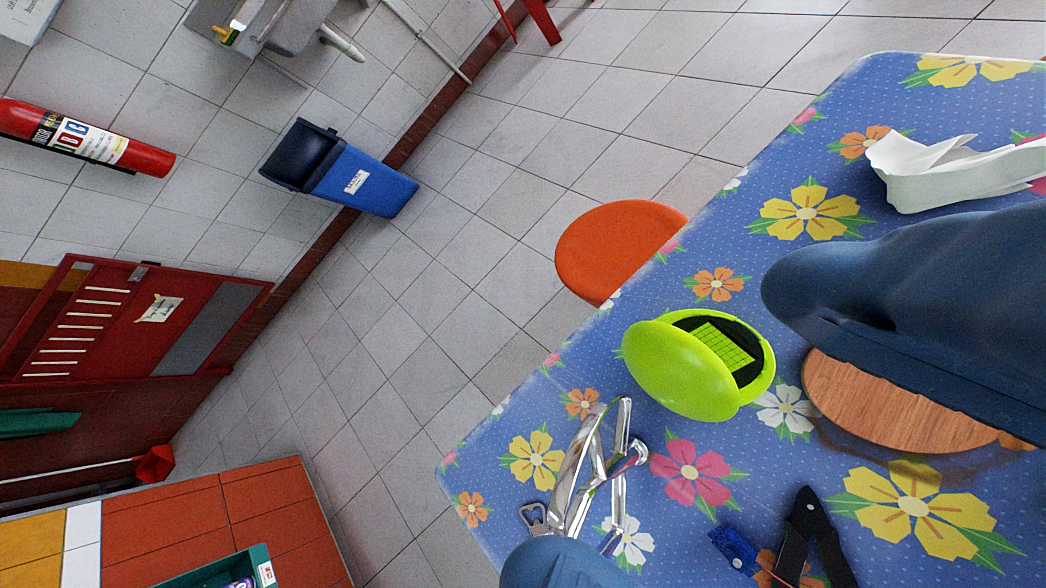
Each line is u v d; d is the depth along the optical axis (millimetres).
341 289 1891
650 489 285
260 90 1402
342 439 1543
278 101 1459
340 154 1455
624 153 1278
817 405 242
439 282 1543
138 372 1826
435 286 1547
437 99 1842
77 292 1440
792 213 295
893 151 271
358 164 1536
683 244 331
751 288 293
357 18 1427
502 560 325
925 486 215
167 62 1209
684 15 1332
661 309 323
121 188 1357
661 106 1261
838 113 300
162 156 1271
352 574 1304
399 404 1443
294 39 1108
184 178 1449
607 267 691
